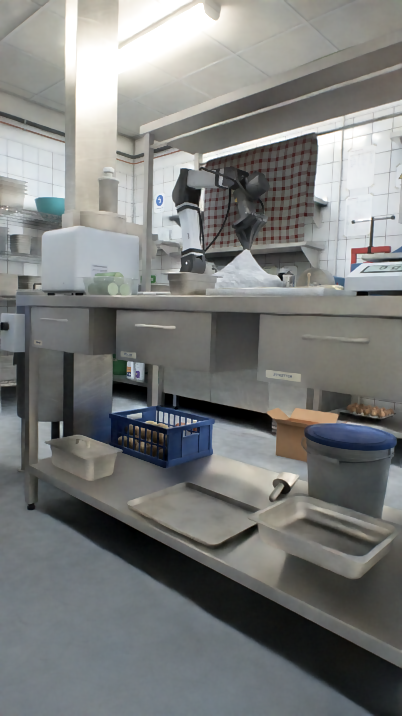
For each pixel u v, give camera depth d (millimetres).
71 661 1150
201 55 3505
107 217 1801
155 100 4280
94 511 2005
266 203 1662
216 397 3684
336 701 1057
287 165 1601
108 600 1396
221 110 1483
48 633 1246
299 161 1569
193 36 3267
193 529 1427
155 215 5083
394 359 899
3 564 1571
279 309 1061
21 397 2333
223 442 3140
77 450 1859
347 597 1112
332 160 3673
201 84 3950
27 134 4382
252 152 1693
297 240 1586
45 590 1435
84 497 1691
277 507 1329
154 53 3323
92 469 1791
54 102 4382
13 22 3174
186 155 4741
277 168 1628
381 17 2993
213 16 2893
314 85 1302
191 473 1930
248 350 1338
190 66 3667
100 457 1805
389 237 3402
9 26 3221
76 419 2185
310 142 1538
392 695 1079
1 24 3201
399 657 940
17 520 1897
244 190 1522
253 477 1907
